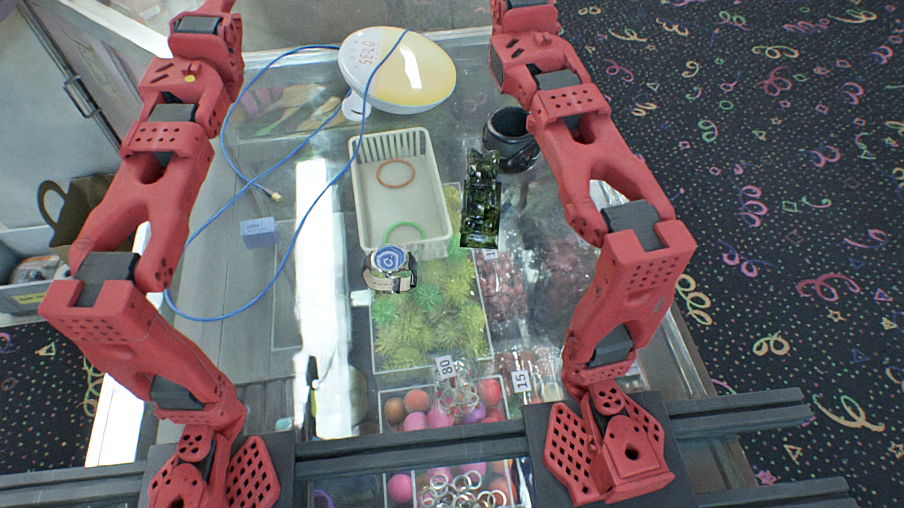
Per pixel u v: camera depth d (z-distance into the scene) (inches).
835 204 77.28
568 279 71.13
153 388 16.29
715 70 95.00
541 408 20.90
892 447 58.10
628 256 12.85
